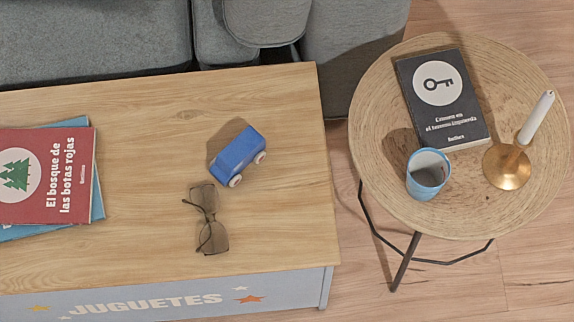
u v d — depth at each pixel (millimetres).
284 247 1689
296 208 1716
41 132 1741
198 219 1708
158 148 1758
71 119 1764
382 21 1757
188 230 1700
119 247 1688
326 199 1723
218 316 2091
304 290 1900
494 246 2150
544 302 2102
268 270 1677
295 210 1715
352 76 1969
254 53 1870
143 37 1873
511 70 1733
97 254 1683
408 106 1694
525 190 1647
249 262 1679
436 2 2385
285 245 1691
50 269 1672
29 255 1681
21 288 1659
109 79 1869
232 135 1768
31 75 1852
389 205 1637
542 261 2137
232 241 1693
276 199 1722
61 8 1888
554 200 2191
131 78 1812
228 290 1834
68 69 1855
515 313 2093
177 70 1891
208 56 1855
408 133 1686
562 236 2159
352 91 2039
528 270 2129
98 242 1691
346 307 2099
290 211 1714
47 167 1716
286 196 1724
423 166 1638
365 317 2091
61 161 1720
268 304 1988
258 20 1718
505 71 1732
